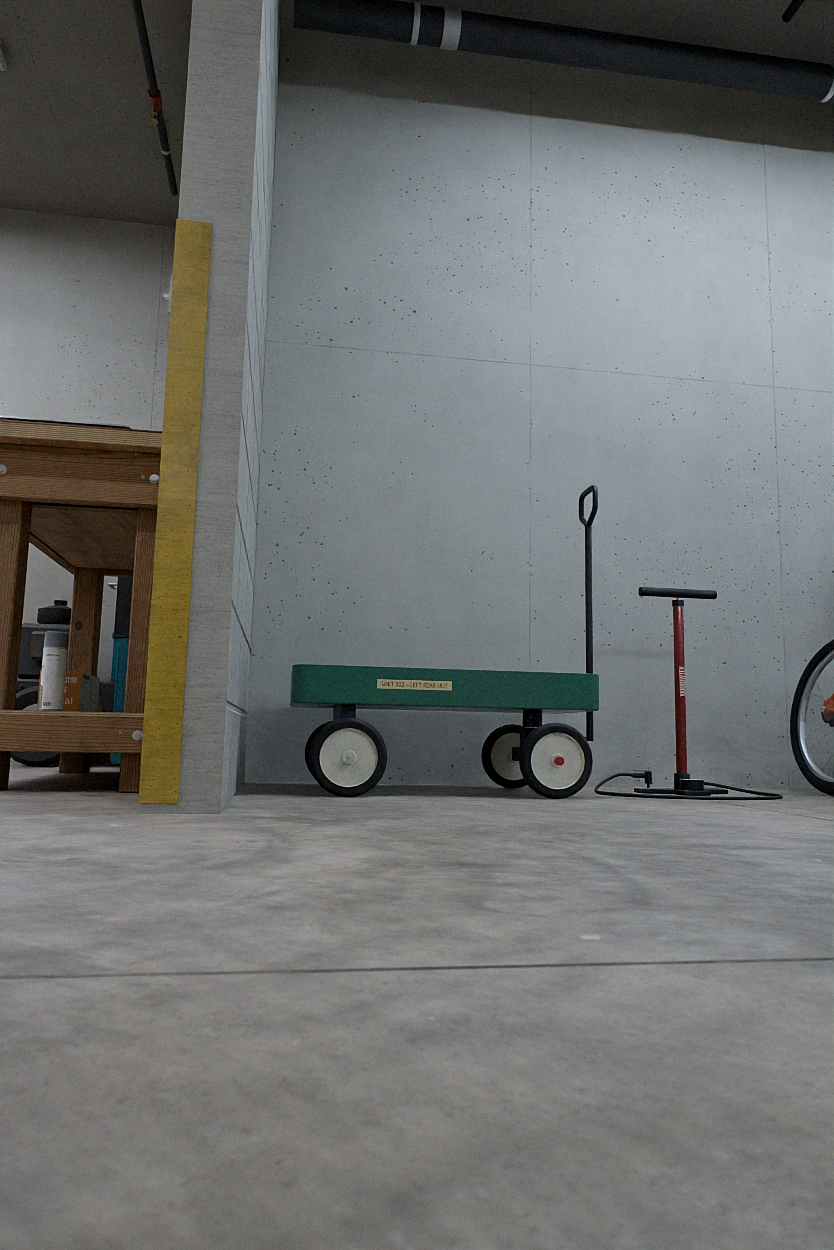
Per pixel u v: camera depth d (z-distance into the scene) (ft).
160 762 5.286
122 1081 1.247
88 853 3.522
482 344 9.755
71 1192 0.945
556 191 10.176
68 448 7.109
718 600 9.796
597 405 9.883
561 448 9.738
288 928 2.247
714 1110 1.190
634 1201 0.951
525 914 2.487
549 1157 1.047
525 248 10.007
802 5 9.986
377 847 3.899
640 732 9.431
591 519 8.292
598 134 10.374
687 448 9.994
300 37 9.910
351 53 9.987
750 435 10.151
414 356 9.602
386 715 9.006
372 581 9.176
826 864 3.643
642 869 3.399
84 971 1.809
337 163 9.770
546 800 7.060
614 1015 1.592
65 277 14.219
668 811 6.210
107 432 7.016
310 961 1.926
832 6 9.990
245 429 6.264
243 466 6.212
